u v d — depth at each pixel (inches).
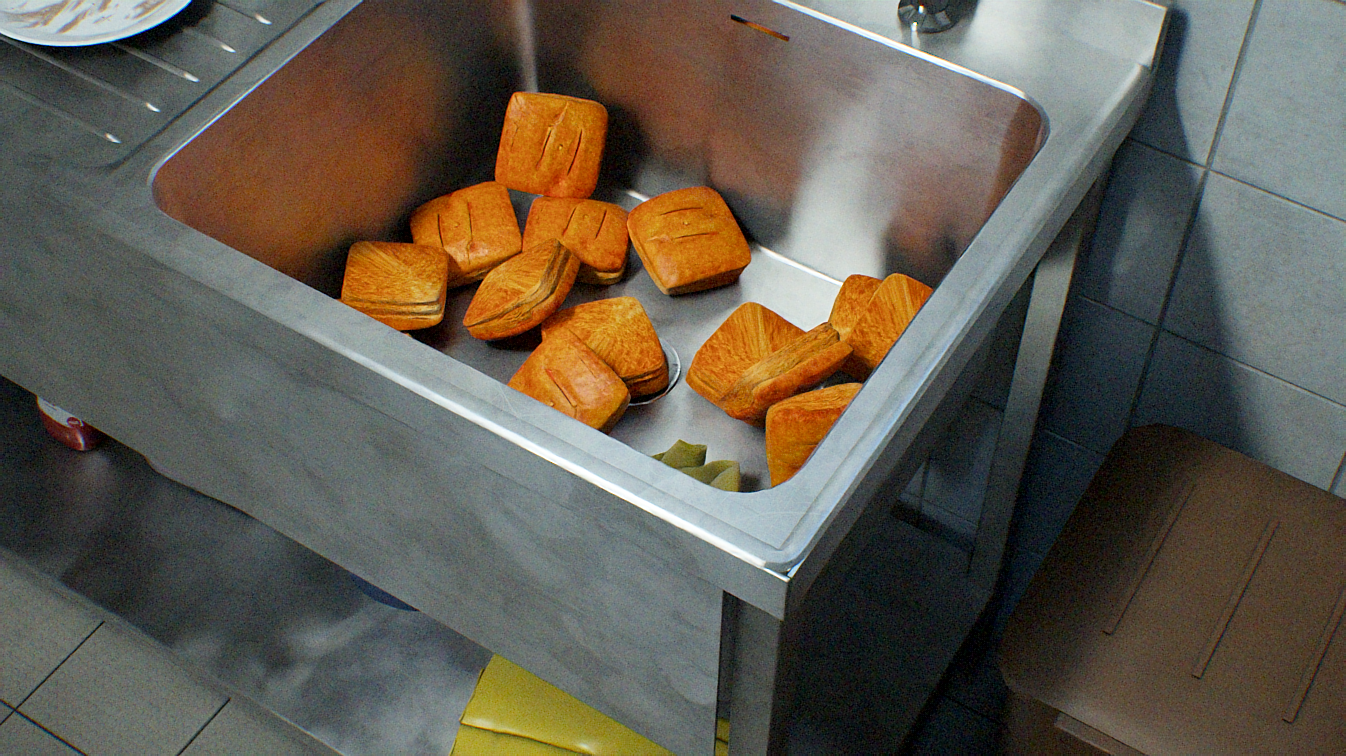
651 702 54.27
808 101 63.44
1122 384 70.72
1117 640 59.57
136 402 60.62
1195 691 58.32
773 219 67.99
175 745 82.30
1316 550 62.11
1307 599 60.75
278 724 75.01
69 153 56.09
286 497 58.99
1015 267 53.31
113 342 58.60
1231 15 57.65
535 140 67.97
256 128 58.93
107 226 53.53
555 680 56.84
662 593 49.79
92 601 77.99
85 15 60.14
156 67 58.91
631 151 69.95
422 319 63.86
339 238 65.36
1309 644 59.57
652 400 64.05
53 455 83.27
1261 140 60.02
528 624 55.39
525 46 69.30
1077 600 60.67
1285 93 58.38
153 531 80.49
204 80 58.51
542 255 64.89
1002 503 74.65
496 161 72.30
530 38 69.02
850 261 67.14
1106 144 57.46
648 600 50.45
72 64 58.87
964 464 79.04
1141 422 71.48
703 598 48.77
